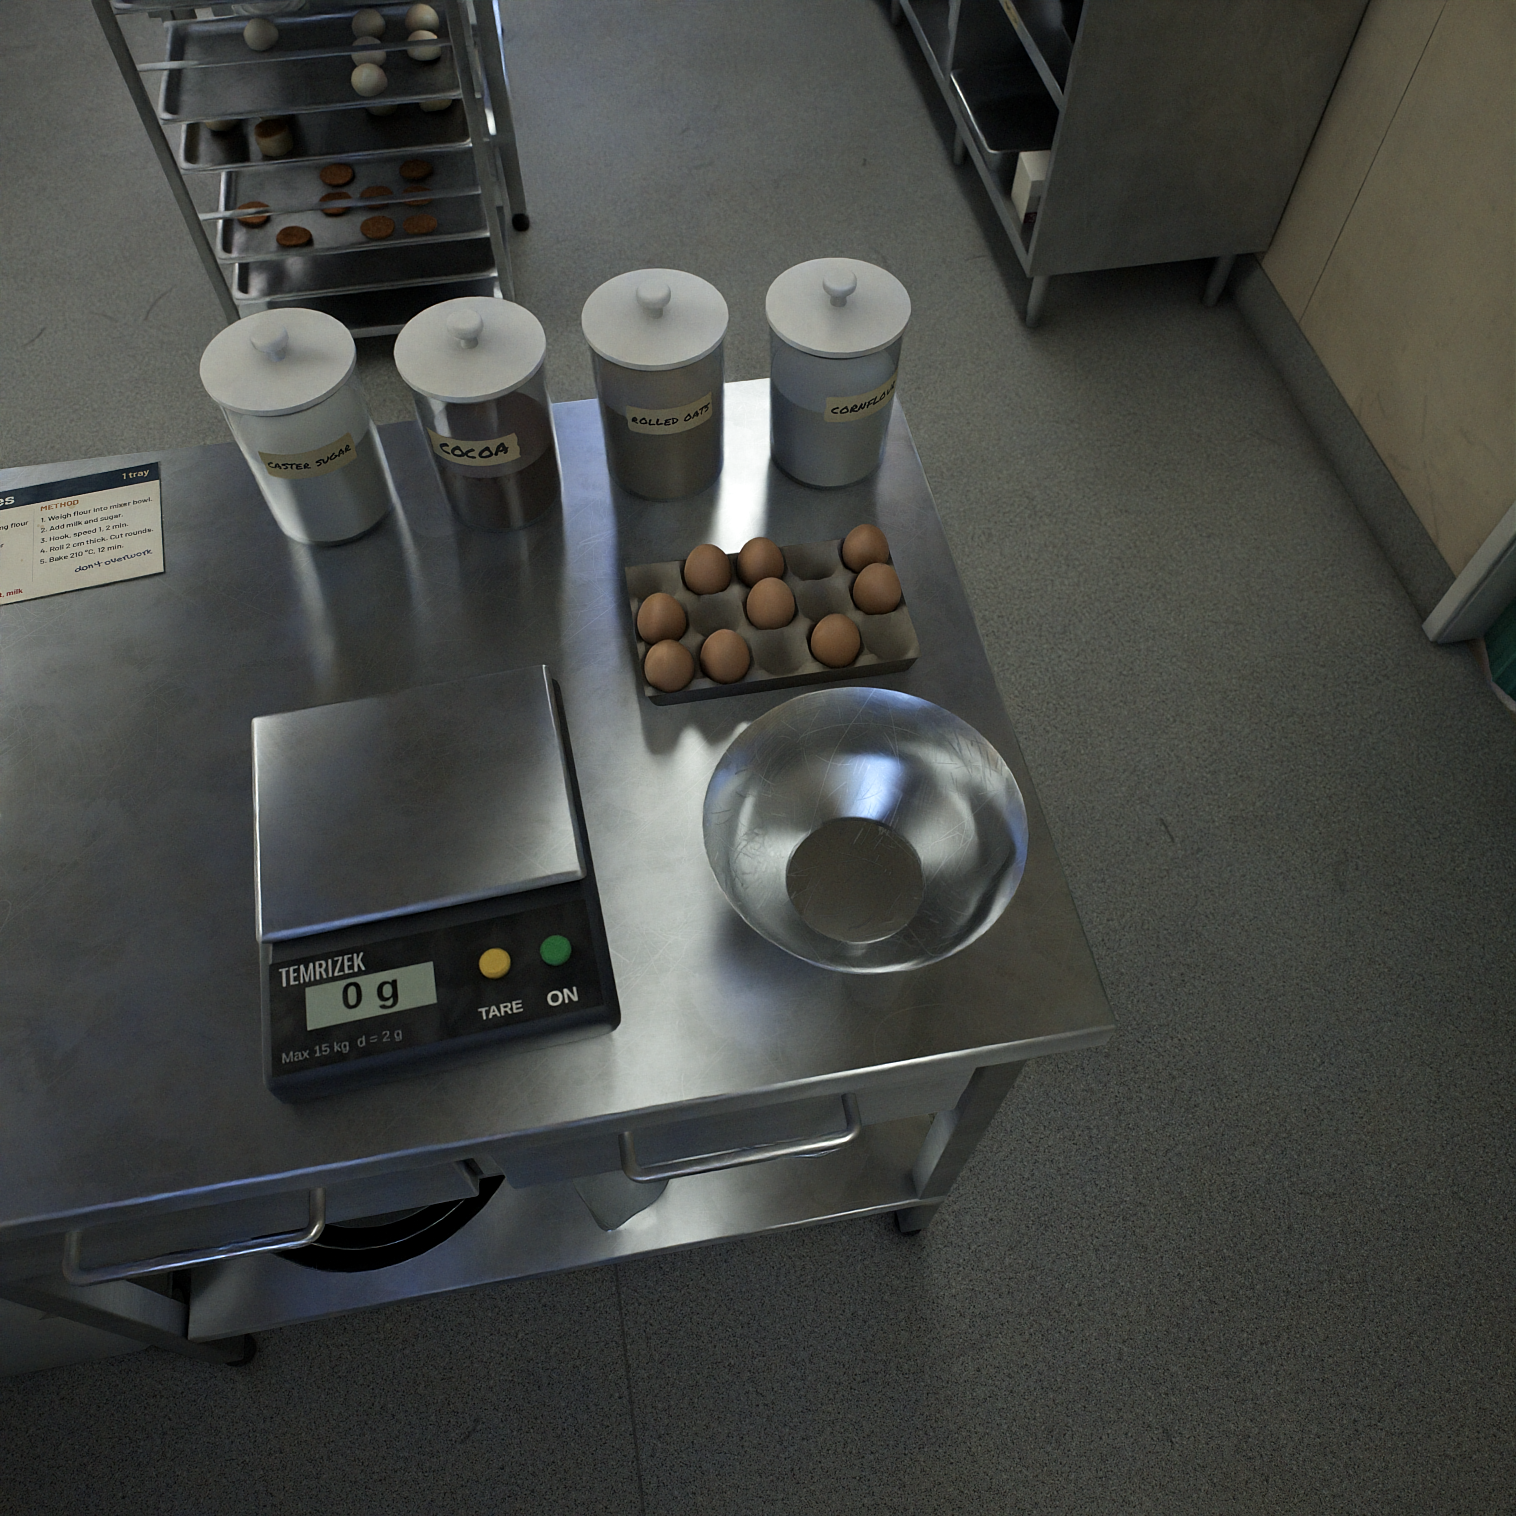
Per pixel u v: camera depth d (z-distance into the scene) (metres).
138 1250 1.002
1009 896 0.883
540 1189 1.503
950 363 2.650
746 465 1.240
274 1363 1.616
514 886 0.910
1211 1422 1.588
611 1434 1.575
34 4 3.394
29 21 3.347
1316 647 2.252
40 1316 1.279
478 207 2.489
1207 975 1.913
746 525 1.197
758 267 2.817
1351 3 2.179
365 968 0.890
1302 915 1.968
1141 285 2.794
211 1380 1.604
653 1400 1.596
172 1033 0.924
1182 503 2.439
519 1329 1.639
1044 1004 0.941
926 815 1.000
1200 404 2.589
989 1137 1.778
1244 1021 1.874
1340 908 1.975
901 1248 1.697
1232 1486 1.550
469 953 0.897
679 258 2.832
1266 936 1.948
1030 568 2.347
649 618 1.072
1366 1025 1.872
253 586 1.152
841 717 0.989
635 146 3.063
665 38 3.327
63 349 2.652
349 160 2.562
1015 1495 1.543
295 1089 0.855
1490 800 2.084
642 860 1.003
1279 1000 1.892
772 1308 1.656
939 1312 1.655
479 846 0.926
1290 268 2.541
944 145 3.075
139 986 0.943
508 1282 1.465
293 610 1.137
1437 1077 1.830
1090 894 1.985
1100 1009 0.939
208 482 1.222
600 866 1.000
